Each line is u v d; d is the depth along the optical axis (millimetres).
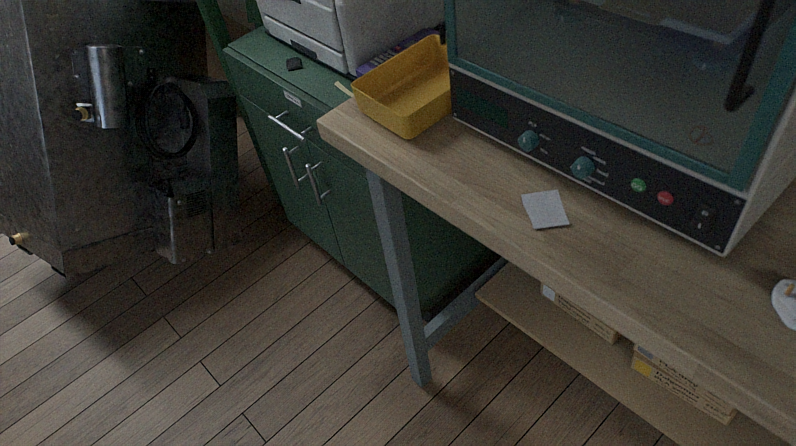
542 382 1539
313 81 1322
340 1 1159
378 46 1276
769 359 572
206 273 1946
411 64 954
